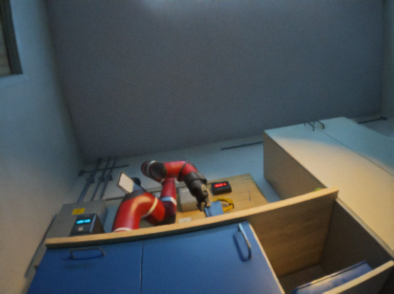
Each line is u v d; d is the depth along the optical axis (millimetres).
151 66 2405
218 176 2107
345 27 2507
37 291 607
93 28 2172
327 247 996
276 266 1020
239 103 2682
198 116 2670
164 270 697
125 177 1369
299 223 933
